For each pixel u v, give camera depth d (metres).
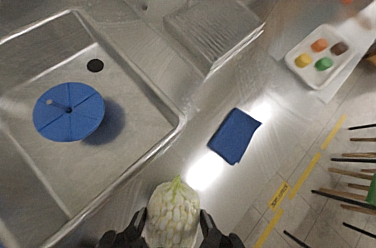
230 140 0.243
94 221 0.202
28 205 0.163
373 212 0.939
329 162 1.212
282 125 0.279
